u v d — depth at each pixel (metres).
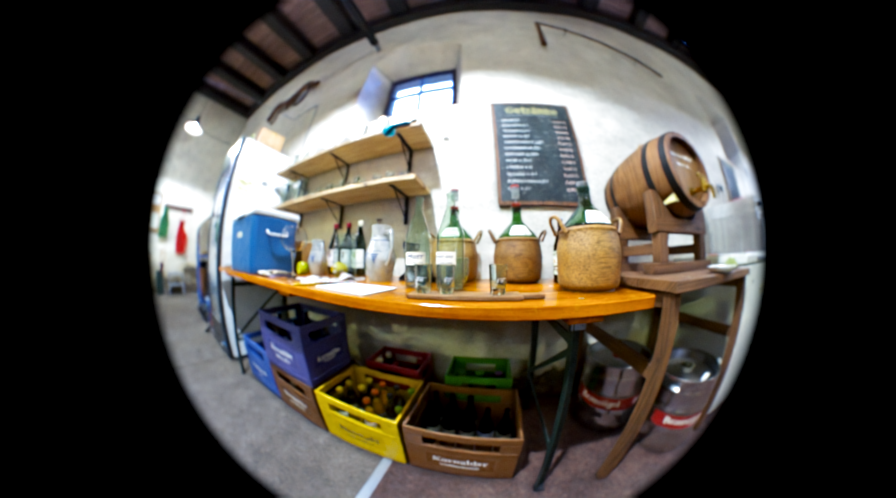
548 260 0.955
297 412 0.551
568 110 0.970
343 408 0.491
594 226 0.413
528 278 0.671
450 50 1.328
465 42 1.191
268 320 0.582
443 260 0.551
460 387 0.707
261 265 0.619
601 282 0.395
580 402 0.640
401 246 1.109
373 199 1.129
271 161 1.099
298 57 1.559
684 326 0.538
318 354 0.615
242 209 0.891
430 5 1.207
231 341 0.688
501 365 0.890
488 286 0.650
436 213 1.082
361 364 1.119
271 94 1.935
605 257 0.393
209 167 1.624
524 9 1.080
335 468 0.319
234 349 0.693
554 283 0.670
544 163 0.961
